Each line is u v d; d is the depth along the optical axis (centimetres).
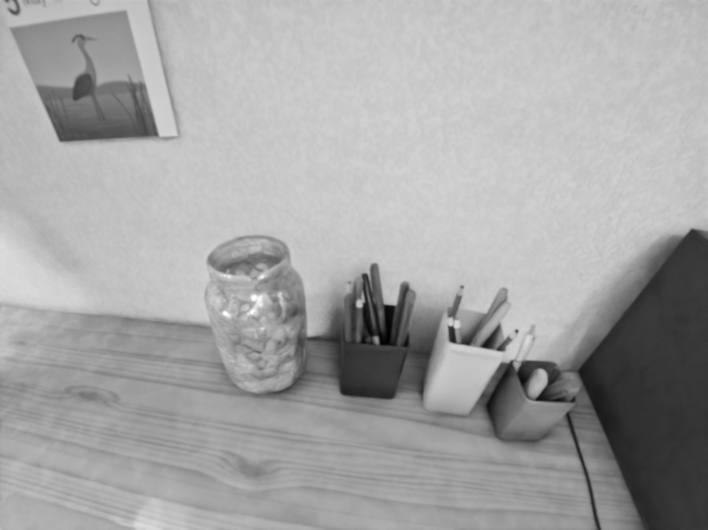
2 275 57.7
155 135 34.7
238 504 35.0
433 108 29.9
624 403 37.8
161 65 29.5
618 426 38.3
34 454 38.0
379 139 32.9
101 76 30.7
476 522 33.4
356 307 33.8
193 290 53.2
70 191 42.4
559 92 26.8
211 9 26.3
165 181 39.8
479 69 26.8
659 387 32.8
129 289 55.2
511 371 37.5
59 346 51.9
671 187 30.1
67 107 33.3
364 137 33.0
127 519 33.2
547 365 38.3
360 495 35.8
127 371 48.1
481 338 37.1
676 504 28.8
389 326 45.0
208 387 46.2
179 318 58.7
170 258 49.0
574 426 41.5
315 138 33.8
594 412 43.0
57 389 45.5
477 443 40.1
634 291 39.6
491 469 37.6
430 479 37.0
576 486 35.7
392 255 43.0
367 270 45.4
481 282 43.5
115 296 57.1
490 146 31.4
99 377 47.2
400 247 42.0
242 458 38.8
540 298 43.4
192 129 34.7
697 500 26.7
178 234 45.6
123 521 33.1
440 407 42.4
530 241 37.9
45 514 32.8
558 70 25.6
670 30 22.0
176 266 50.0
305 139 34.1
